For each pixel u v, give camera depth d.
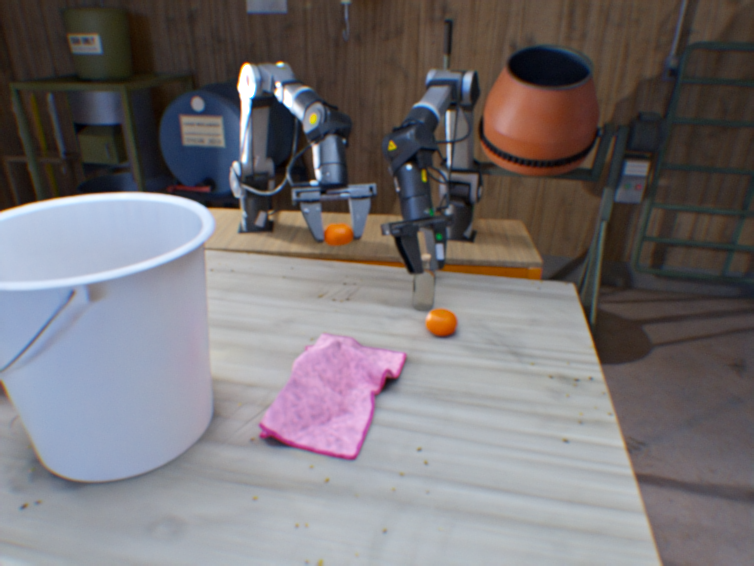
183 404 0.615
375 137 2.920
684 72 2.489
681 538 1.517
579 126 2.003
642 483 1.705
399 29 2.658
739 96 2.485
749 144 2.564
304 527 0.551
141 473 0.611
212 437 0.670
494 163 2.428
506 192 2.909
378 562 0.515
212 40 2.863
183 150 2.390
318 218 0.935
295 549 0.527
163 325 0.550
